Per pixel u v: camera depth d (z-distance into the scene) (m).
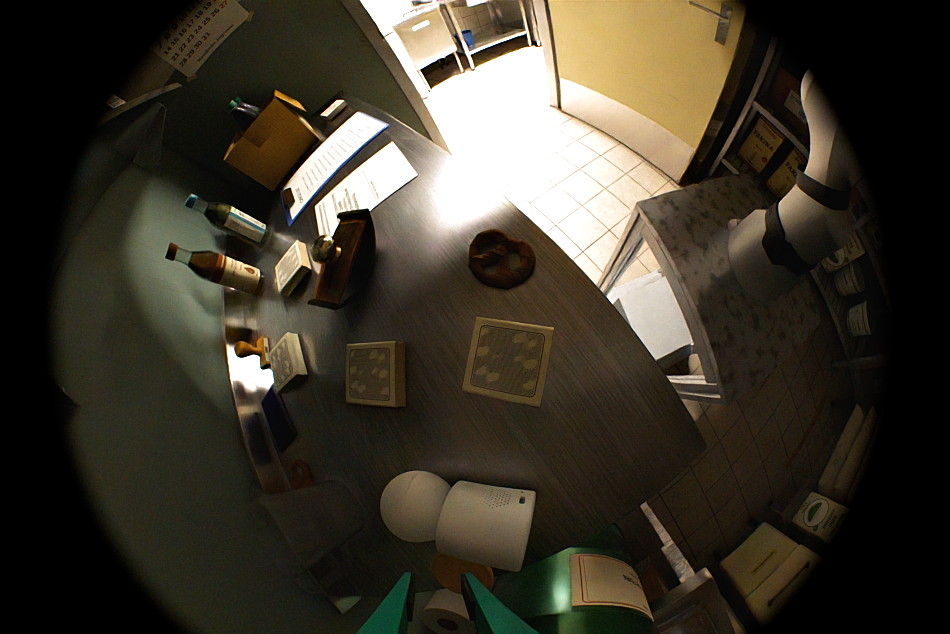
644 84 0.645
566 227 1.156
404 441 0.275
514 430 0.242
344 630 0.170
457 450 0.255
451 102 1.651
